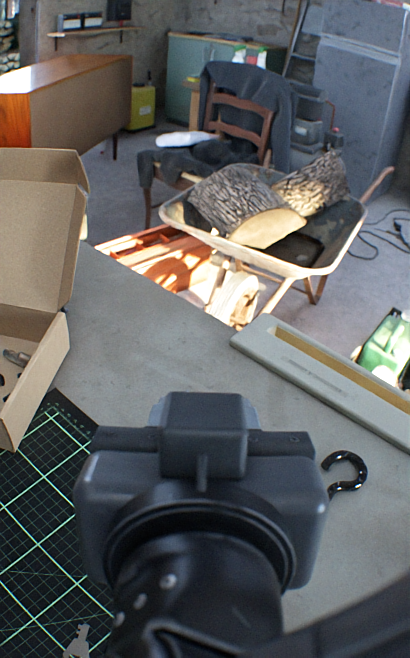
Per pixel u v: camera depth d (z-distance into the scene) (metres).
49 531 0.364
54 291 0.500
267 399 0.505
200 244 1.986
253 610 0.111
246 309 1.770
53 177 0.488
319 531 0.158
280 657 0.067
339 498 0.413
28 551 0.346
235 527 0.141
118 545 0.146
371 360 1.601
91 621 0.306
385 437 0.466
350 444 0.464
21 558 0.340
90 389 0.497
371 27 2.199
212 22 3.631
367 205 3.021
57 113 2.194
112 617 0.311
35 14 2.872
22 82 2.066
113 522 0.151
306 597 0.336
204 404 0.179
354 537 0.381
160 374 0.522
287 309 2.042
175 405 0.177
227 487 0.148
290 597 0.336
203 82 2.124
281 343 0.559
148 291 0.635
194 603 0.107
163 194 2.827
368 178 2.781
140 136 3.703
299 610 0.327
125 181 2.950
